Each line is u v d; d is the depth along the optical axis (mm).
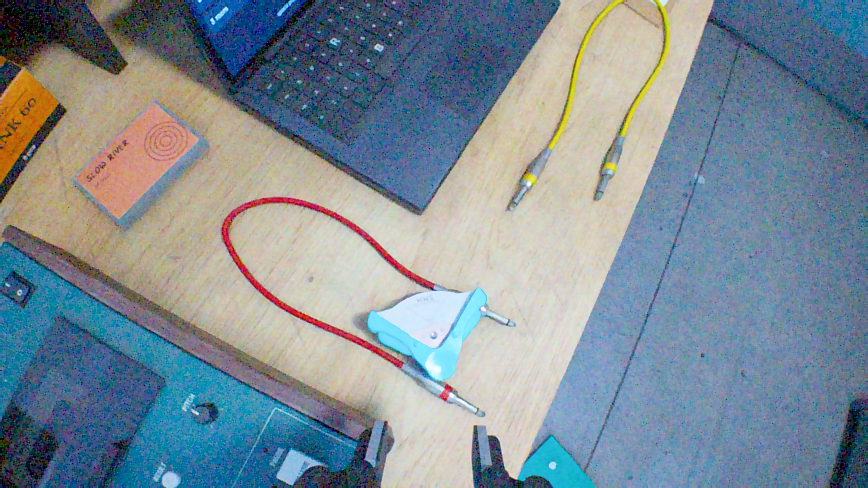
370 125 444
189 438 291
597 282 453
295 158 443
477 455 220
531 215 463
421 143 446
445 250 439
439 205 451
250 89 436
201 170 427
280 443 299
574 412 1165
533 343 427
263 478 292
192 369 304
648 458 1157
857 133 1608
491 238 450
